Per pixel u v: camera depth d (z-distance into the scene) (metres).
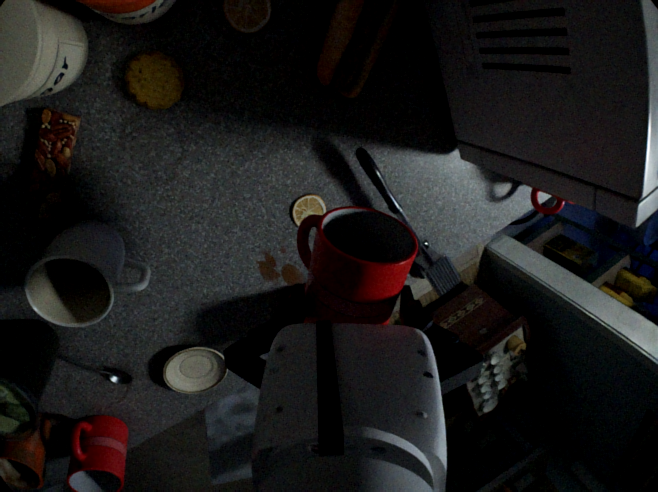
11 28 0.182
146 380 0.493
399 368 0.182
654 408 1.217
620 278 1.574
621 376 1.364
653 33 0.189
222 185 0.410
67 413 0.471
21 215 0.344
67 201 0.357
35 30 0.190
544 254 1.953
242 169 0.410
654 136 0.233
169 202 0.397
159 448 1.799
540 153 0.345
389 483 0.112
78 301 0.353
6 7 0.173
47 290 0.329
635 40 0.196
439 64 0.417
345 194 0.471
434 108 0.460
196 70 0.348
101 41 0.306
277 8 0.347
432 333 0.234
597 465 1.912
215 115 0.374
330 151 0.437
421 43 0.414
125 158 0.361
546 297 1.652
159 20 0.316
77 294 0.362
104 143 0.347
